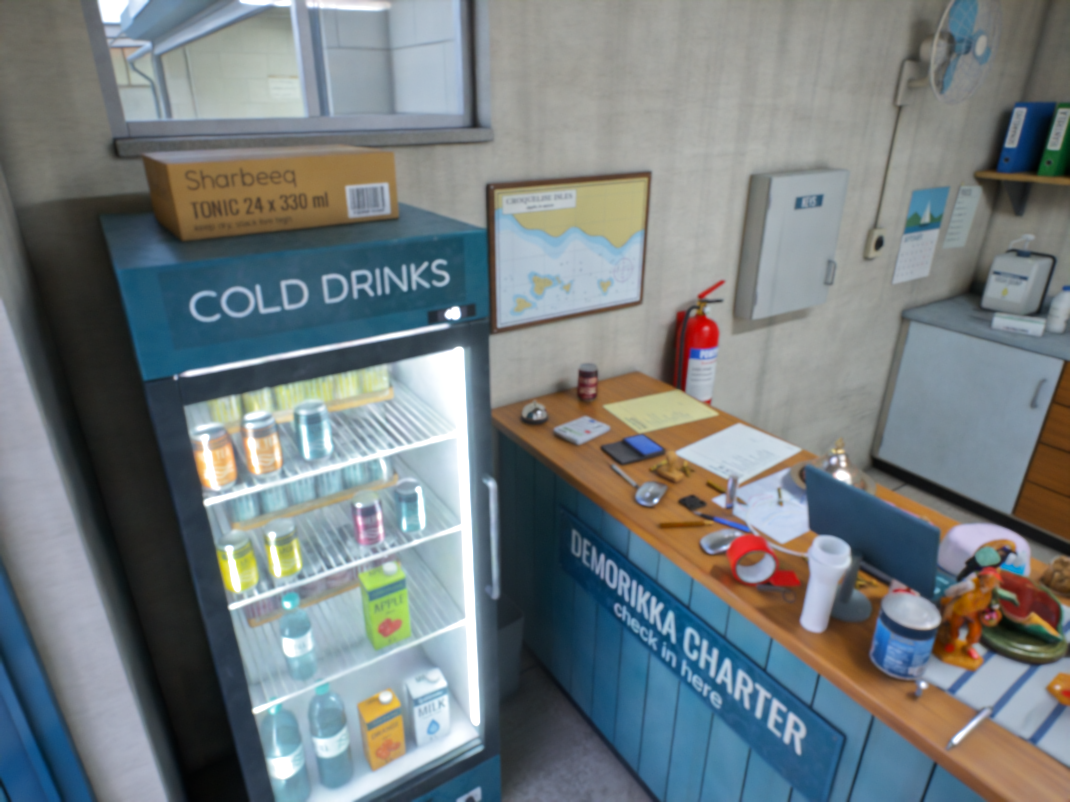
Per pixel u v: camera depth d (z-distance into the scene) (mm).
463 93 1849
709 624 1511
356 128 1732
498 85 1800
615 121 2035
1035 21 3033
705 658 1537
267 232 1210
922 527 1133
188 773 2036
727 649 1465
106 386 1552
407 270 1184
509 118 1849
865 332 3182
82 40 1317
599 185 2066
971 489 3196
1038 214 3250
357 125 1731
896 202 2950
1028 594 1237
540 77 1856
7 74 1277
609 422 2061
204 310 1031
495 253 1956
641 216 2197
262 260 1050
